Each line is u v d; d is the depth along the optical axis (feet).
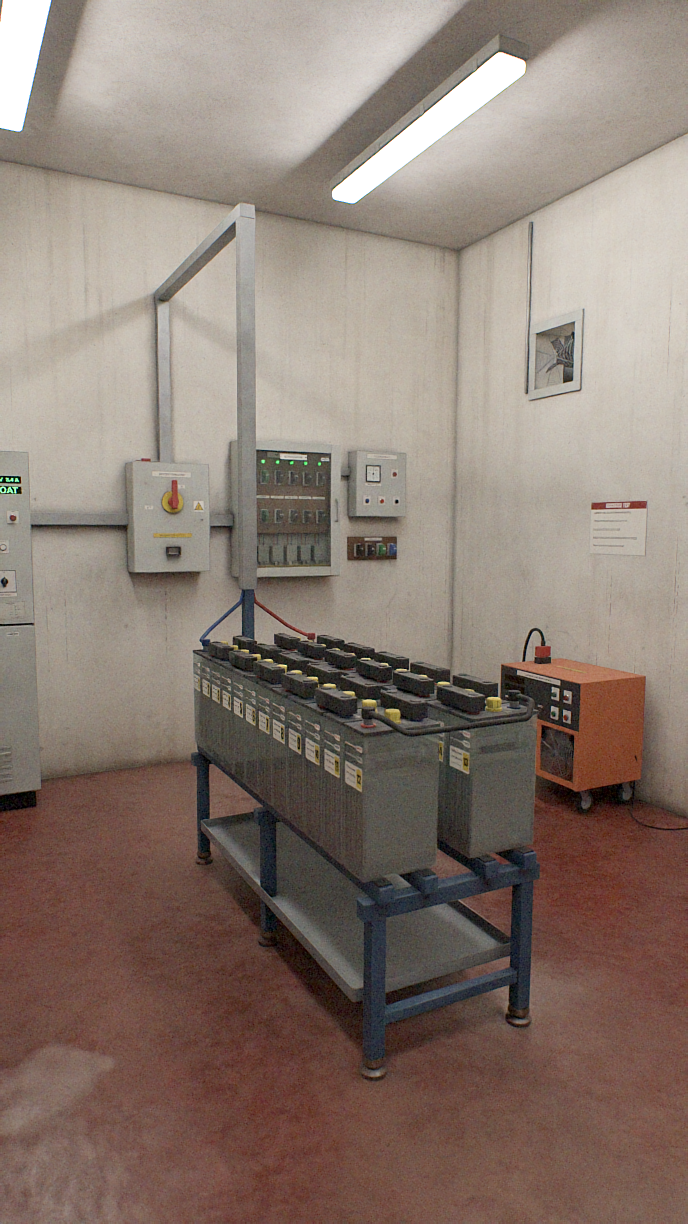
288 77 9.880
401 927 7.454
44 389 12.773
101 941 8.148
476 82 9.112
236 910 8.828
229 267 13.960
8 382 12.521
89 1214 4.904
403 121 10.433
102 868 9.888
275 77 9.882
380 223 14.641
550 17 8.678
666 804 12.075
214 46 9.244
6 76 9.007
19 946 8.038
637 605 12.406
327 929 7.410
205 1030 6.717
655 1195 5.067
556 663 13.089
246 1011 6.986
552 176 12.629
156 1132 5.578
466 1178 5.197
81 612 13.382
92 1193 5.060
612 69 9.658
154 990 7.293
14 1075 6.146
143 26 8.876
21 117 9.926
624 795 12.263
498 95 10.264
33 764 11.860
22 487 11.468
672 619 11.825
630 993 7.285
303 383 14.818
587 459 13.210
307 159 12.097
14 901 9.001
